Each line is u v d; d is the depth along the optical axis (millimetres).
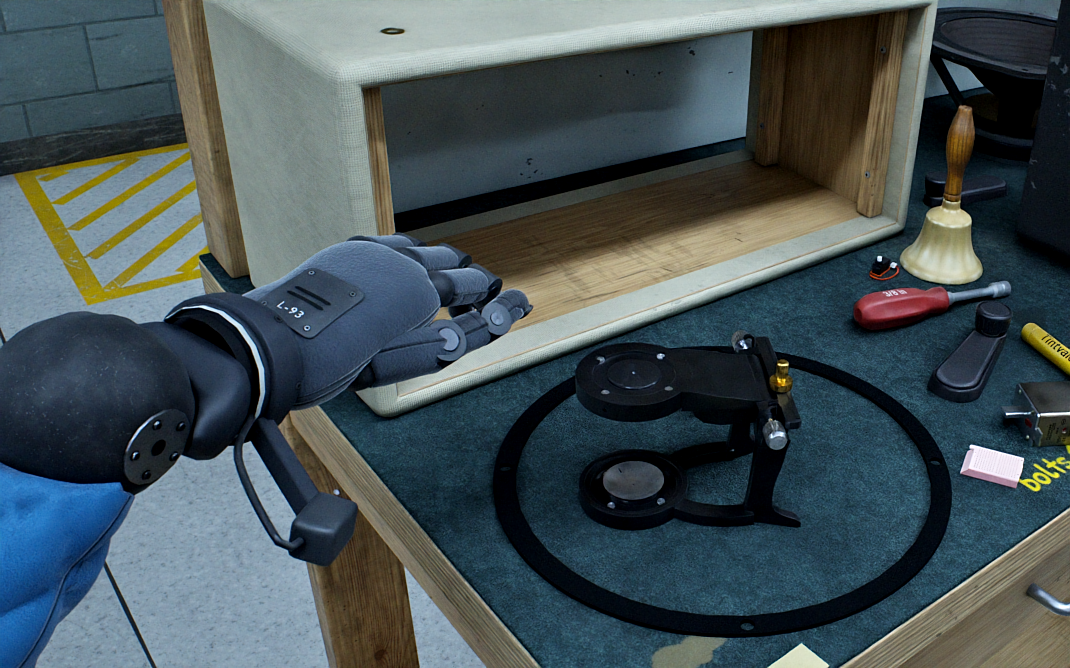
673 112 1178
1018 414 794
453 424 725
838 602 620
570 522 655
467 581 604
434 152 989
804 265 986
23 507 340
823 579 639
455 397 752
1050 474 760
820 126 1104
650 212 1021
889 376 849
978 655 773
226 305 431
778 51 1095
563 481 688
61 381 347
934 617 647
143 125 3138
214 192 815
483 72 991
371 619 1103
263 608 1694
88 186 2914
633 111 1138
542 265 902
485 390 764
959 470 751
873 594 629
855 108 1062
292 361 443
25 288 2419
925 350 891
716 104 1219
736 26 801
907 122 1020
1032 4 1583
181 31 759
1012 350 909
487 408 746
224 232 832
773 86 1111
